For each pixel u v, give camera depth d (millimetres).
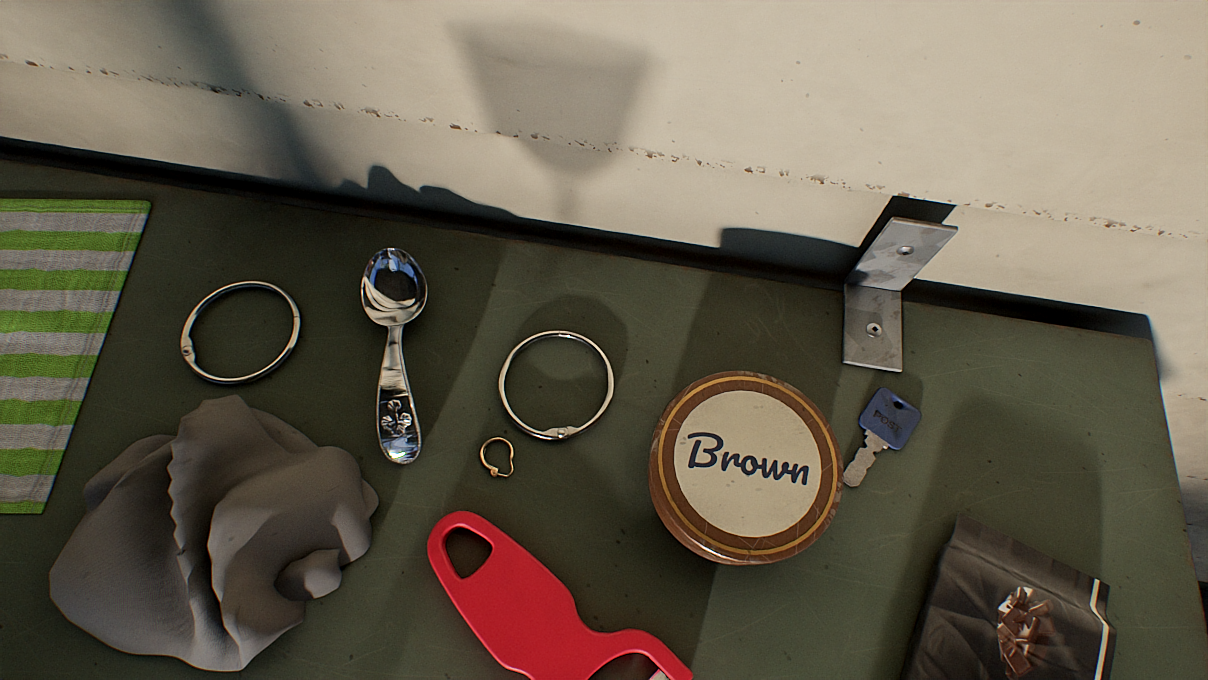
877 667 263
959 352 321
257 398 301
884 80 226
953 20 203
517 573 266
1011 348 323
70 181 346
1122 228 268
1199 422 453
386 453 285
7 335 308
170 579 254
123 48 269
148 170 366
